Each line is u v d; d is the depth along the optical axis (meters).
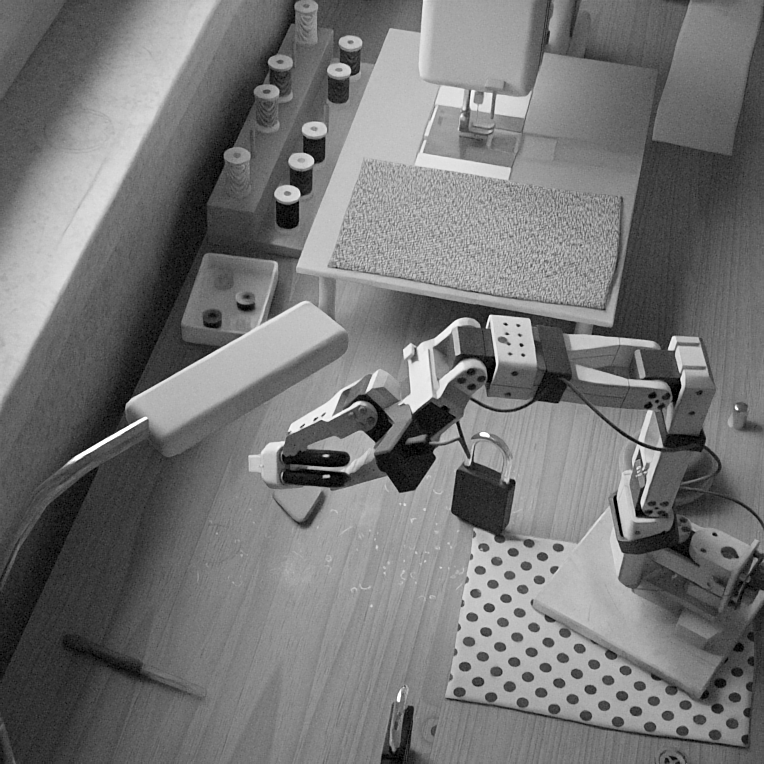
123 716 1.197
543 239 1.454
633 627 1.254
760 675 1.244
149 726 1.192
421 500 1.353
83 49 1.430
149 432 0.863
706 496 1.368
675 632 1.248
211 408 0.870
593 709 1.215
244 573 1.293
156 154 1.446
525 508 1.351
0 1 1.280
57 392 1.335
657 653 1.238
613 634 1.248
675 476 1.142
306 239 1.555
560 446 1.401
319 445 1.391
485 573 1.300
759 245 1.596
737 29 1.859
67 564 1.292
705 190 1.653
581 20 1.765
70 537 1.311
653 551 1.238
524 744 1.194
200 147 1.638
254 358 0.896
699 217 1.623
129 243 1.456
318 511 1.340
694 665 1.231
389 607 1.275
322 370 1.454
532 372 1.052
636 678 1.236
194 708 1.204
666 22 1.864
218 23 1.570
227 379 0.884
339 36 1.819
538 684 1.228
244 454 1.380
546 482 1.372
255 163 1.574
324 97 1.714
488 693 1.221
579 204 1.490
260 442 1.391
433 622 1.267
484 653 1.246
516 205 1.486
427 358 1.083
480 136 1.558
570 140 1.559
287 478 1.154
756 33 1.854
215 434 1.395
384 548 1.316
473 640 1.254
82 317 1.362
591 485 1.371
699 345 1.095
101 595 1.273
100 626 1.252
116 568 1.291
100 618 1.257
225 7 1.517
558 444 1.402
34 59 1.417
